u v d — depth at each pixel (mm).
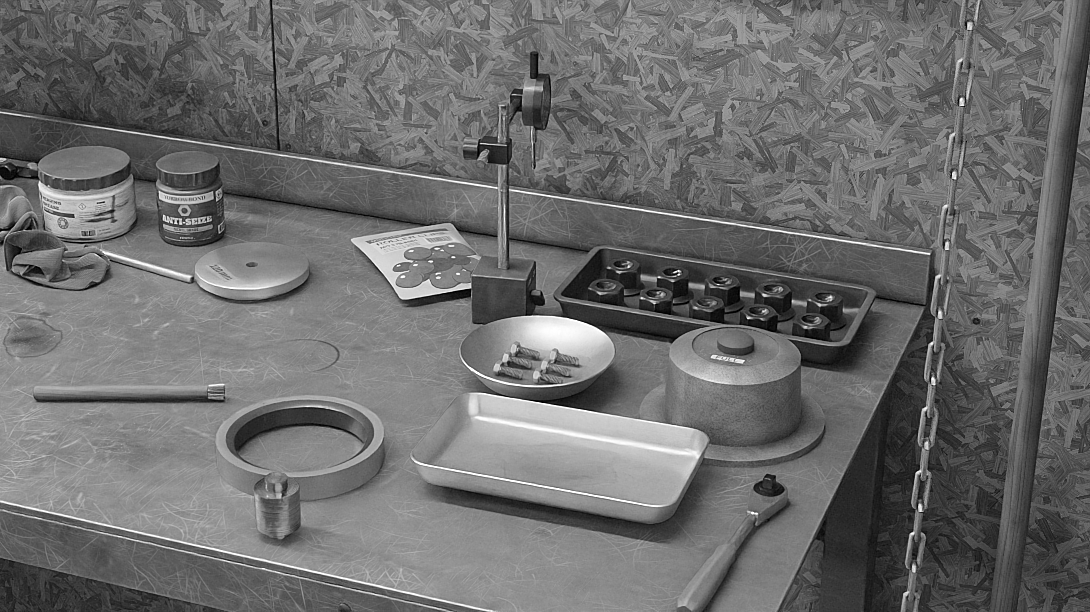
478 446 1815
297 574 1660
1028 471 1975
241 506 1743
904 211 2095
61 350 2006
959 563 2241
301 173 2323
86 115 2421
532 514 1734
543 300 2068
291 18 2265
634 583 1640
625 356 2003
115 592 2726
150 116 2388
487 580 1642
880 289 2122
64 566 1752
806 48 2061
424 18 2204
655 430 1811
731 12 2075
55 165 2244
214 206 2229
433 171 2279
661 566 1663
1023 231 2058
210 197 2221
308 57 2277
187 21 2316
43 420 1878
